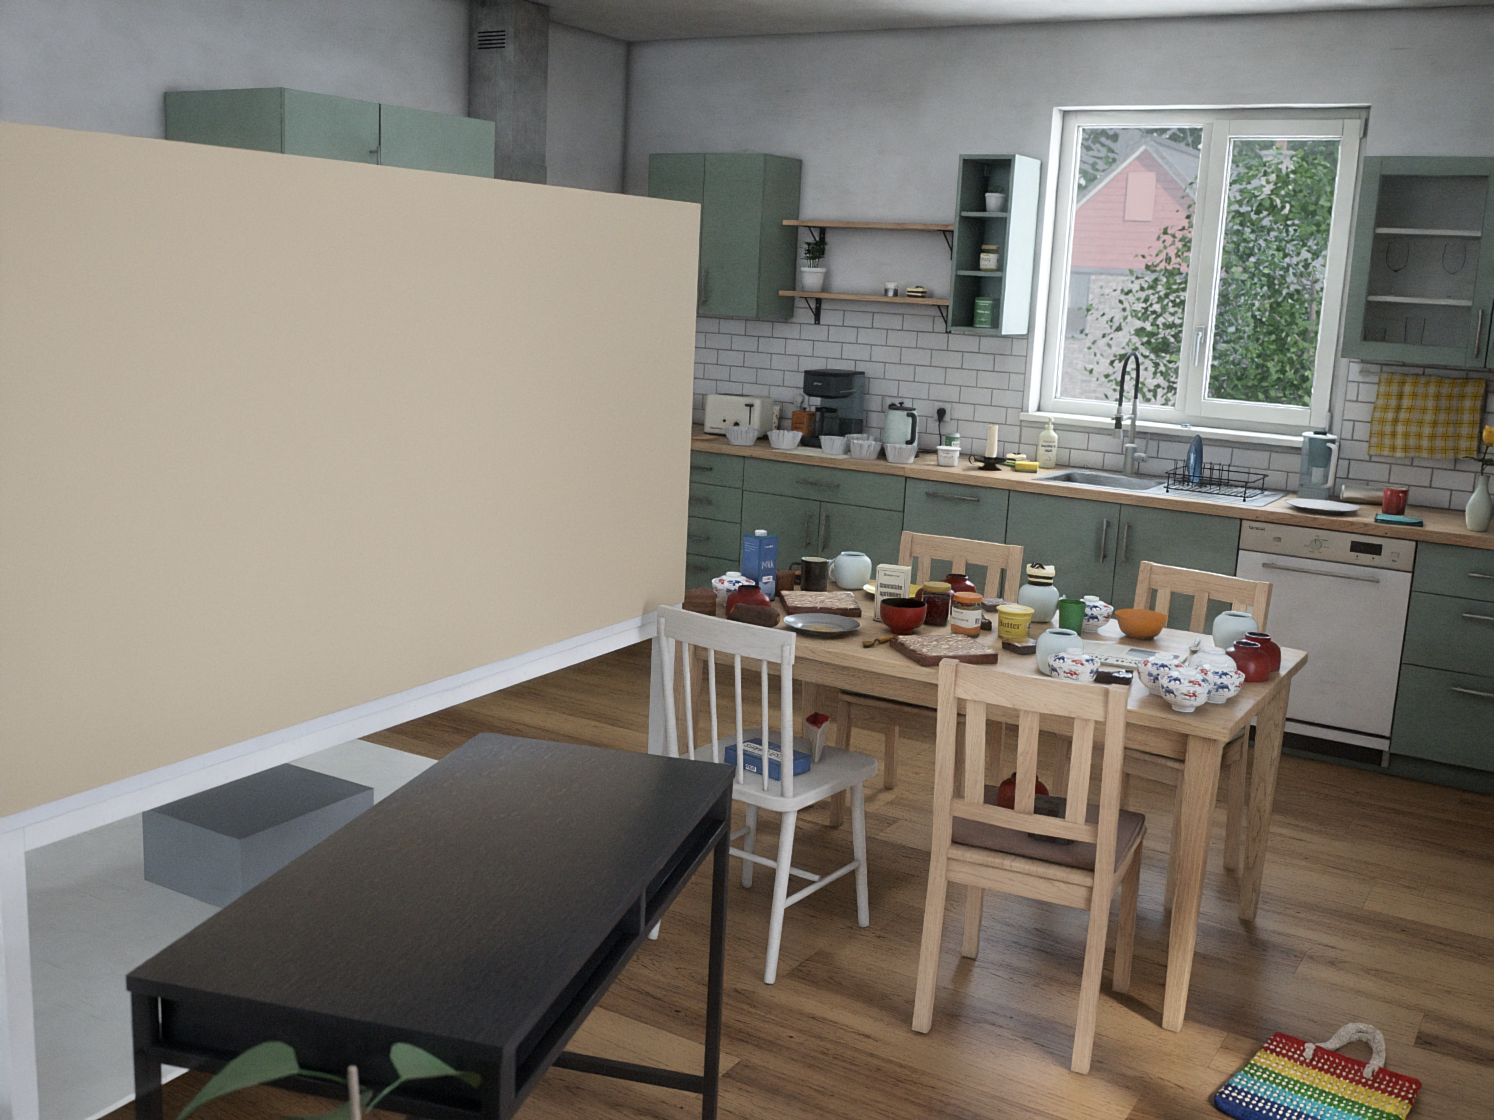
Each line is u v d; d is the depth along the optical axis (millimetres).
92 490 2205
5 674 2119
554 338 3144
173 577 2358
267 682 2564
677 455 3639
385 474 2751
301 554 2594
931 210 6468
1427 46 5359
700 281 6740
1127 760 4061
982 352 6429
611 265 3289
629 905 2146
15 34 4546
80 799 2266
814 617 3924
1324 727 5323
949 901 4019
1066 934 3846
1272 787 3892
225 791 3438
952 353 6502
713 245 6678
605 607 3452
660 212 3430
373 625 2778
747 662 3845
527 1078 1814
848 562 4341
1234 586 4245
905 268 6570
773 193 6593
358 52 5737
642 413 3478
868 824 4560
